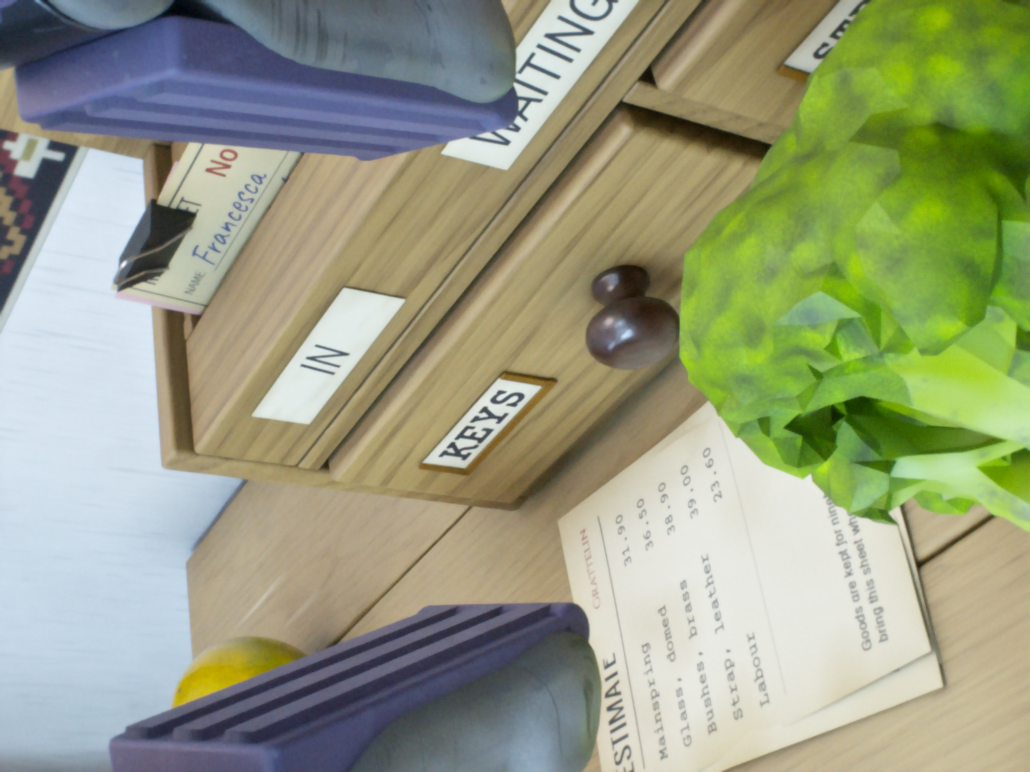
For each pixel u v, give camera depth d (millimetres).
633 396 520
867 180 232
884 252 229
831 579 424
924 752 389
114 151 571
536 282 445
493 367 478
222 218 486
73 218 631
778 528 446
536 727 110
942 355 254
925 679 391
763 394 257
